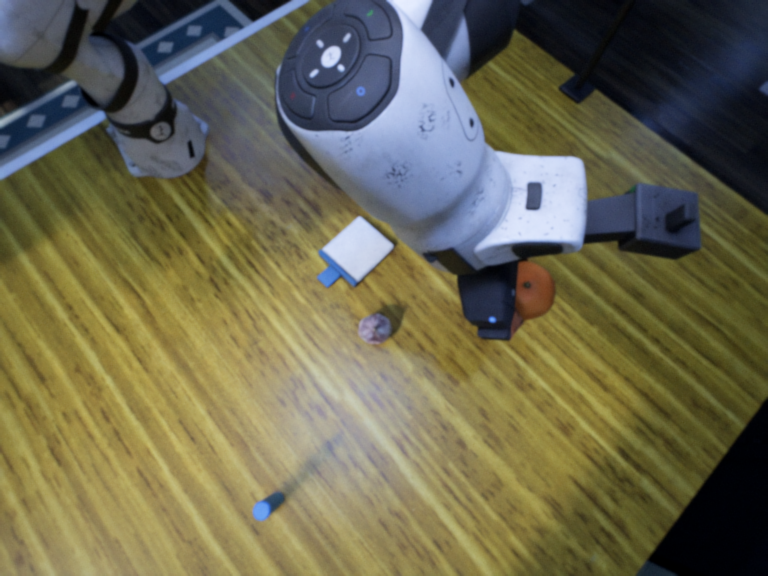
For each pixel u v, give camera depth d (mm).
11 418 672
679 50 2058
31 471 646
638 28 2105
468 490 650
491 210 256
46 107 1849
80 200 814
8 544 612
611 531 634
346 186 217
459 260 282
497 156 266
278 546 618
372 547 620
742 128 1896
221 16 2067
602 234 276
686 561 935
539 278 441
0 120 1818
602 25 2107
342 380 704
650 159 877
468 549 622
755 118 1918
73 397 685
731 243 811
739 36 2101
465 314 363
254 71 938
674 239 258
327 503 639
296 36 201
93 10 545
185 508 633
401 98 176
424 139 191
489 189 250
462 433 679
